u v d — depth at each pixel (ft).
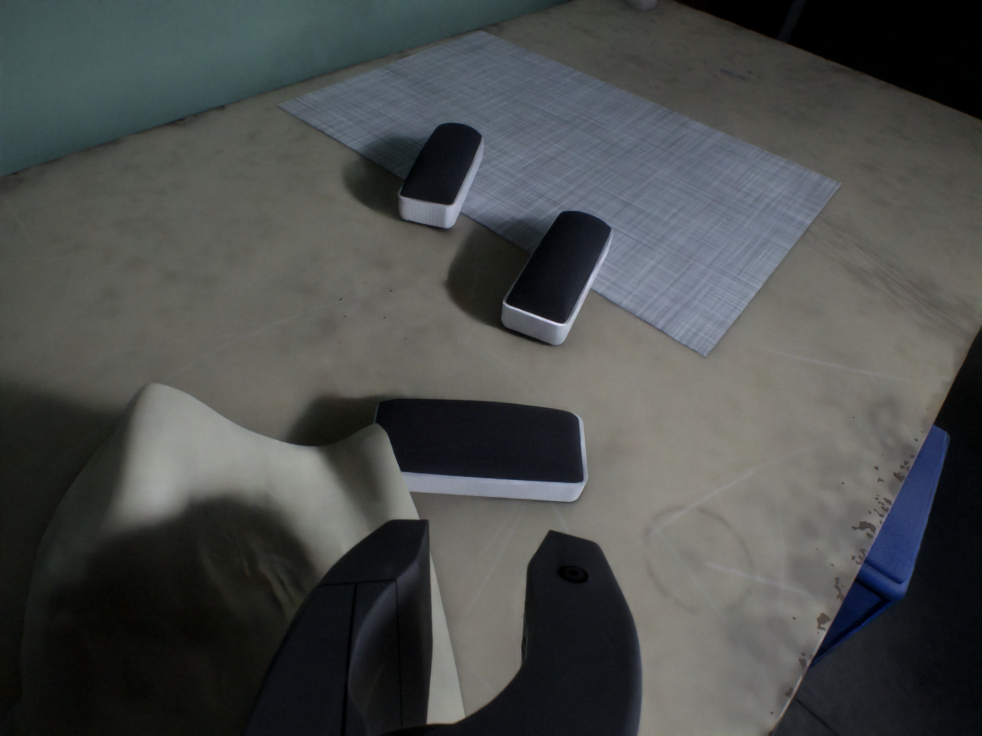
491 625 0.807
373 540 0.520
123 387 1.012
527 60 2.056
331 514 0.871
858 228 1.546
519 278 1.134
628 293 1.280
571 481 0.879
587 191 1.533
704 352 1.182
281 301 1.181
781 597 0.867
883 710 3.023
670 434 1.047
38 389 0.993
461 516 0.910
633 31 2.358
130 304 1.141
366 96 1.776
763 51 2.347
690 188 1.588
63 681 0.597
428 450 0.852
